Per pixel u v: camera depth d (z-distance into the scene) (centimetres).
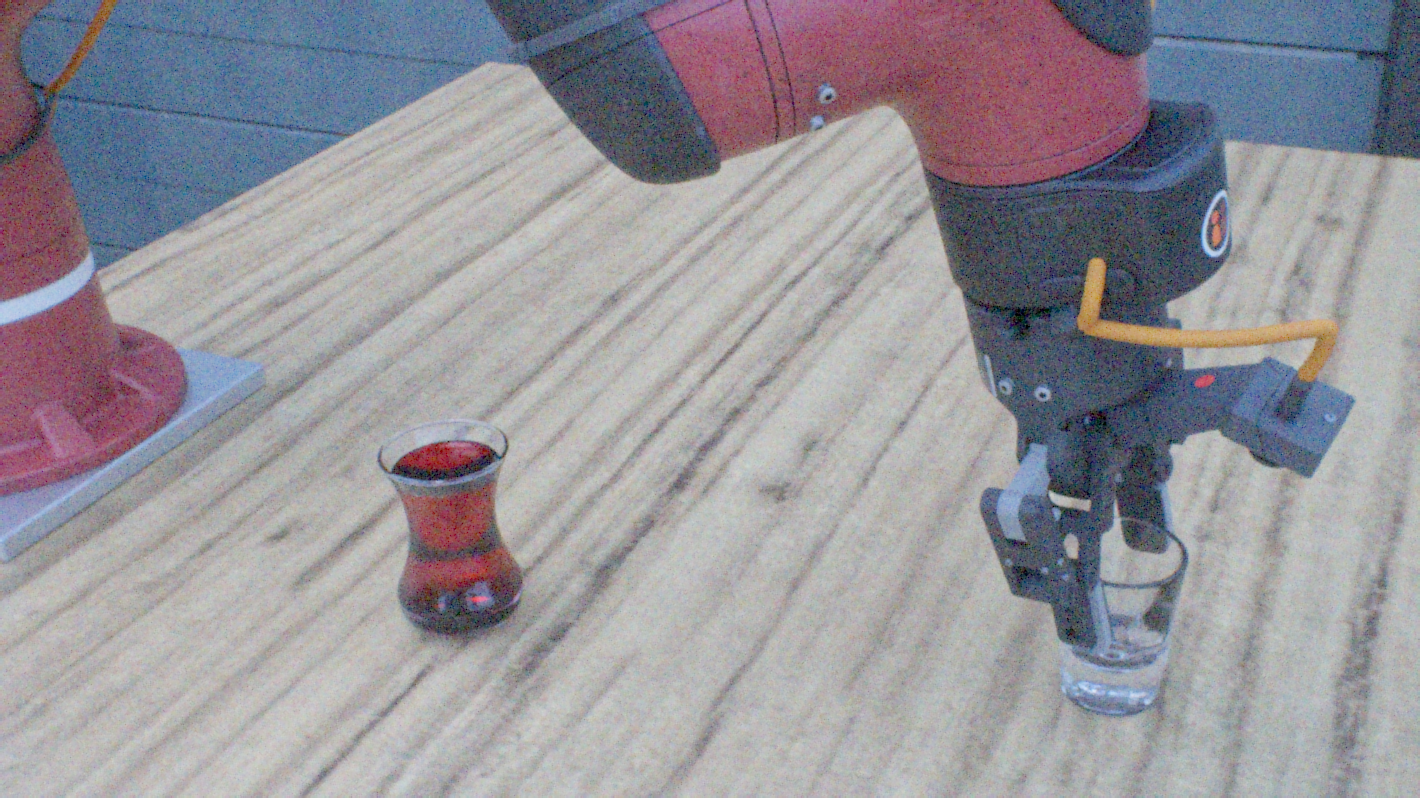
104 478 92.4
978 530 86.8
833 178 132.2
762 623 80.2
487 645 79.4
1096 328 60.3
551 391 102.0
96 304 95.8
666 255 119.8
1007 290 60.9
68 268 92.8
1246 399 61.4
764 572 84.0
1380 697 73.9
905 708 74.3
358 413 100.3
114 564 86.7
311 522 89.6
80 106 259.6
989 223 59.4
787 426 97.1
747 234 122.7
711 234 123.0
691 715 74.3
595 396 101.2
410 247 122.7
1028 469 64.8
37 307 91.3
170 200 260.6
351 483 93.1
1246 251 116.9
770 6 52.3
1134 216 57.0
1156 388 64.9
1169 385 64.7
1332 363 101.8
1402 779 69.3
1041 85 55.7
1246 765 70.3
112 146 260.6
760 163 135.7
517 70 160.3
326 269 119.6
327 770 71.9
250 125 247.4
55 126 263.8
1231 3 181.5
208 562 86.6
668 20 52.1
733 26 52.2
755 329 108.6
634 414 99.0
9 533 87.0
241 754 73.1
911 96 56.4
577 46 52.7
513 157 138.9
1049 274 59.9
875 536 86.6
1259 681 75.2
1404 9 172.4
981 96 56.0
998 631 79.0
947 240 62.1
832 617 80.4
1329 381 99.8
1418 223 120.2
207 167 254.3
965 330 107.5
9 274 89.5
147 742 74.0
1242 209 123.6
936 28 53.8
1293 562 83.3
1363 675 75.3
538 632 80.2
